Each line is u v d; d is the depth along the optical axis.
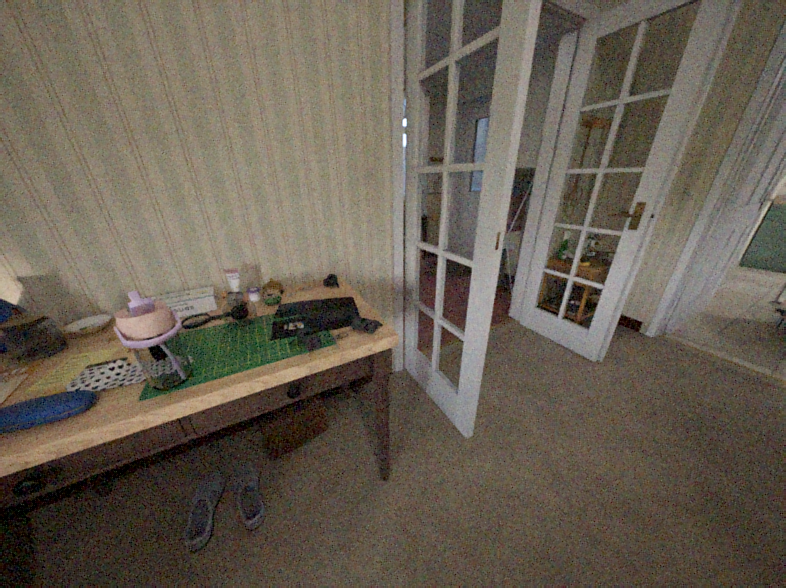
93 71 0.737
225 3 0.812
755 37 1.448
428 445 1.266
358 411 1.455
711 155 1.665
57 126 0.740
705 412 1.431
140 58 0.769
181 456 1.225
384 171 1.241
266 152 0.995
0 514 0.979
